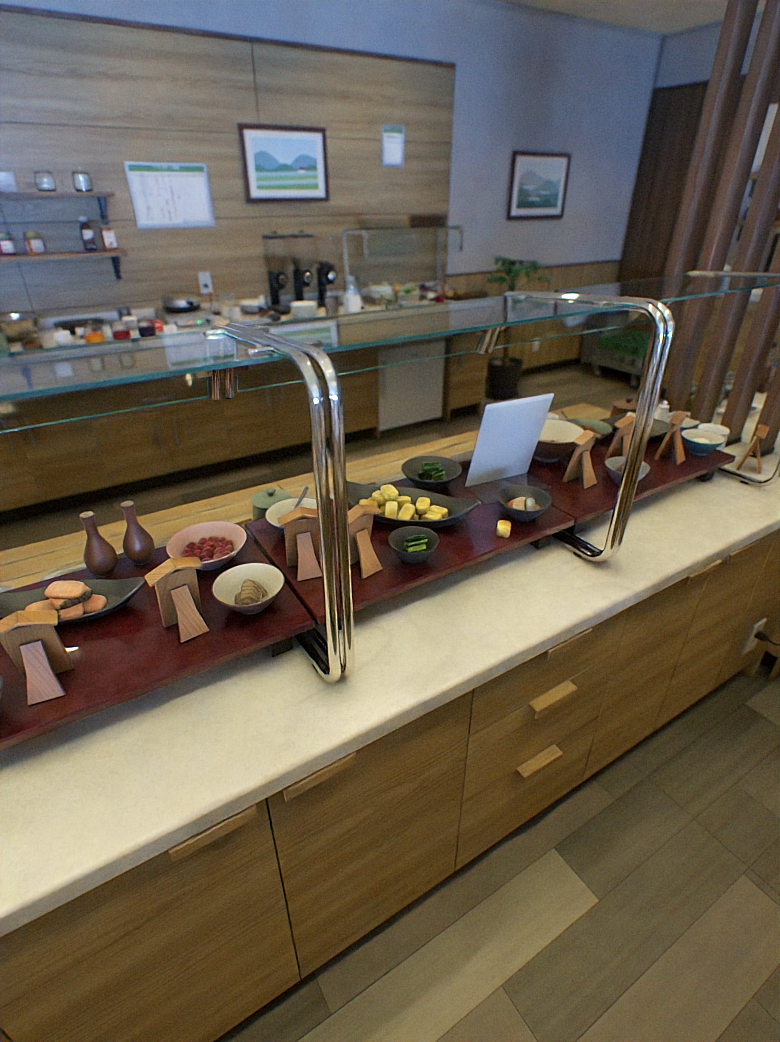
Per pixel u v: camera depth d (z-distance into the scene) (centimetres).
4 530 288.5
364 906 115.8
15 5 254.6
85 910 73.3
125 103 289.9
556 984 122.3
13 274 295.7
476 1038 114.5
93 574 106.9
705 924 132.2
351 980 123.0
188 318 311.6
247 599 94.9
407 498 122.7
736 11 144.4
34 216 290.1
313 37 321.4
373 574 106.5
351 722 85.9
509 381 457.4
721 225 161.8
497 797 127.6
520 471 143.3
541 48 397.7
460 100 382.9
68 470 294.0
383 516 118.0
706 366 175.7
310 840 94.4
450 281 441.3
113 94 285.8
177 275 337.1
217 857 83.1
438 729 100.9
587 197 477.8
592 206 485.0
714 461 150.7
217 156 321.6
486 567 121.3
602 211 493.5
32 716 77.8
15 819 72.7
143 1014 90.5
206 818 74.4
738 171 155.5
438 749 104.0
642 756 171.6
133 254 320.5
